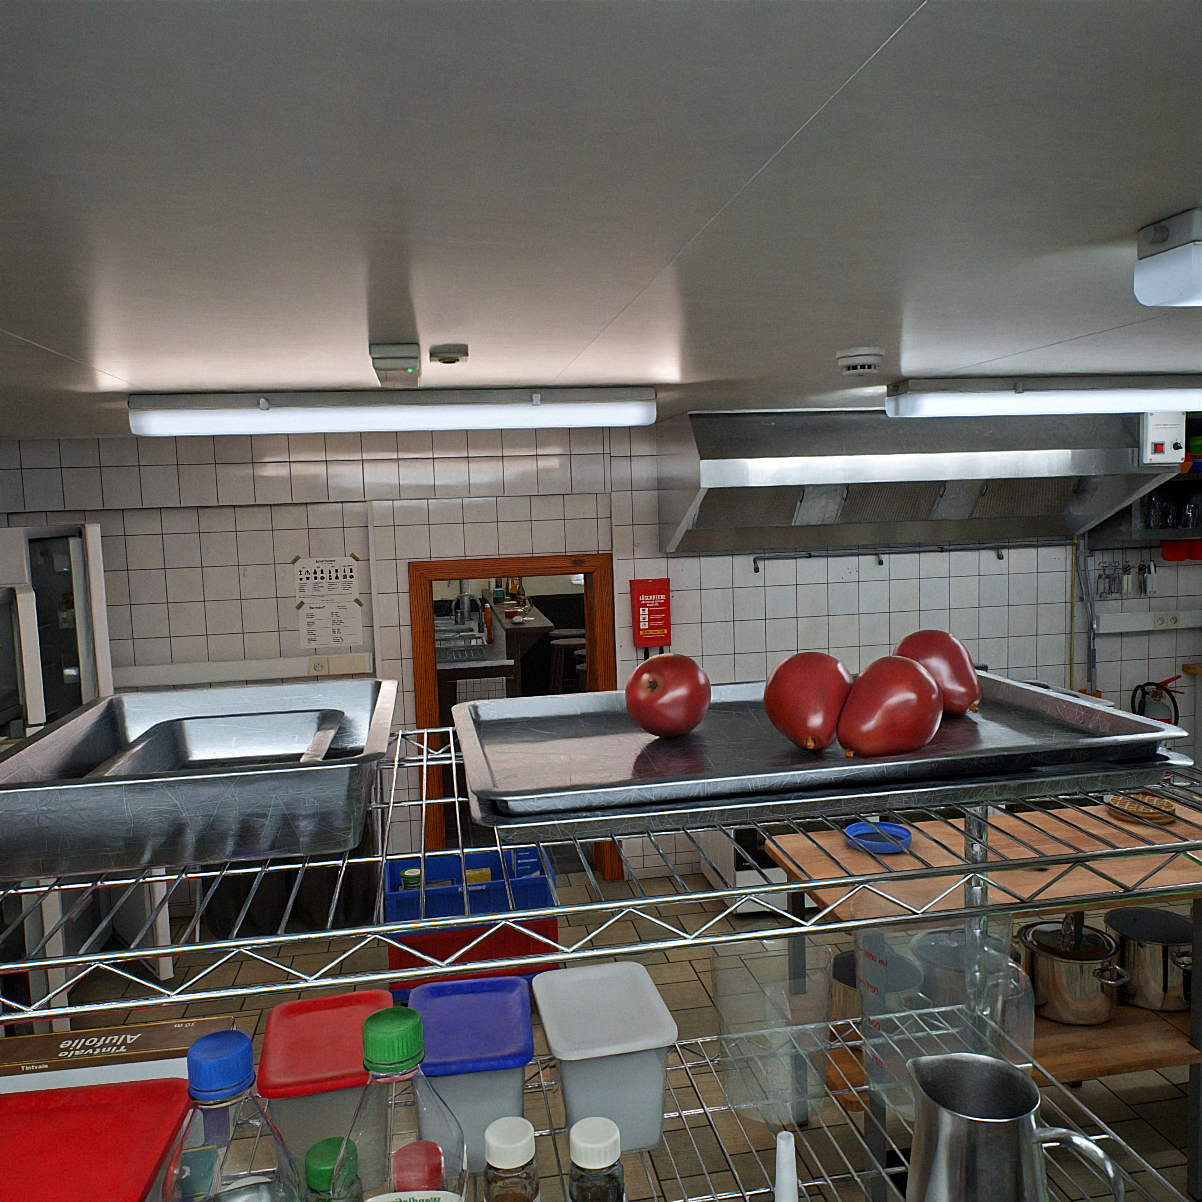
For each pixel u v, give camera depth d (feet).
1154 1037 8.587
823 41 2.626
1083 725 2.750
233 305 5.708
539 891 11.876
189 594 14.878
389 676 15.322
